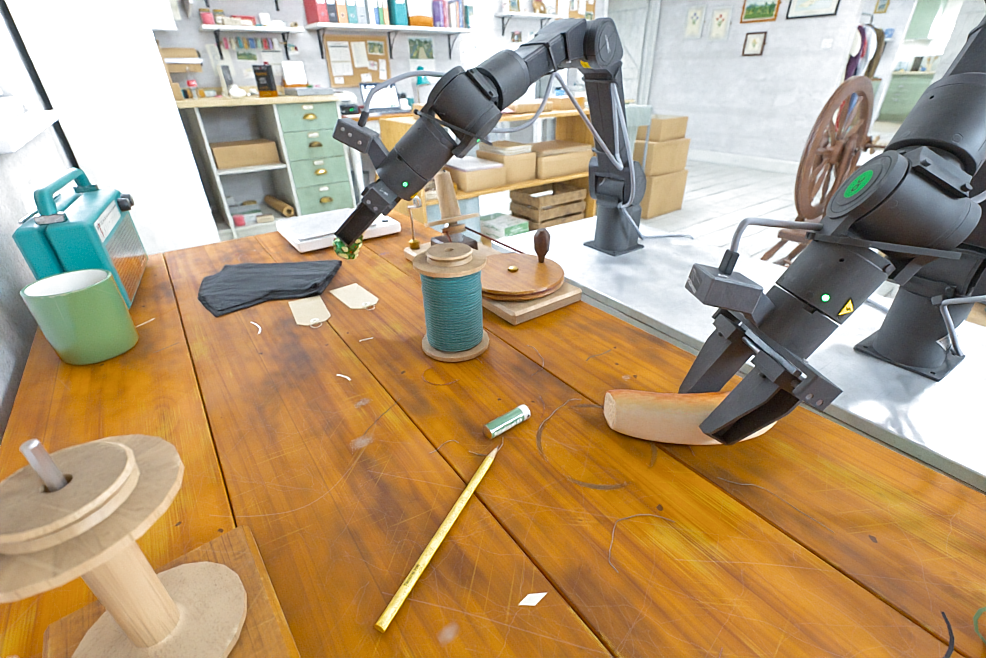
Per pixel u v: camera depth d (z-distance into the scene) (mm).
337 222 940
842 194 357
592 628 281
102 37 1442
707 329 643
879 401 501
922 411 485
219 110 3417
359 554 325
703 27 5271
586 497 365
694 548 325
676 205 3756
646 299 728
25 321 658
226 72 3239
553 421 445
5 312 603
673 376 507
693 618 284
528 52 572
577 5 4894
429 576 310
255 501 366
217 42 3257
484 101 516
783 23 4646
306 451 414
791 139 4899
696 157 5787
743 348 416
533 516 350
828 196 1982
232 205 3607
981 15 6593
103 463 204
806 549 324
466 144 534
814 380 318
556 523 345
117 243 671
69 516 180
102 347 539
